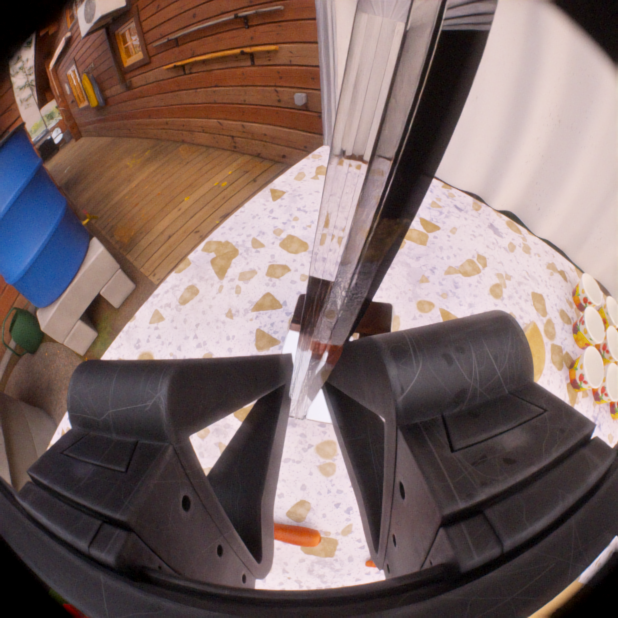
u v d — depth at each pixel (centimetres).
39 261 79.7
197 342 38.2
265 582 21.1
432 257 43.2
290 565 22.7
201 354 37.3
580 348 32.3
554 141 28.5
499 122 34.6
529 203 43.2
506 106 30.7
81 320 117.0
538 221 43.0
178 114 202.1
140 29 105.0
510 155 37.4
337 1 28.0
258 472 5.4
